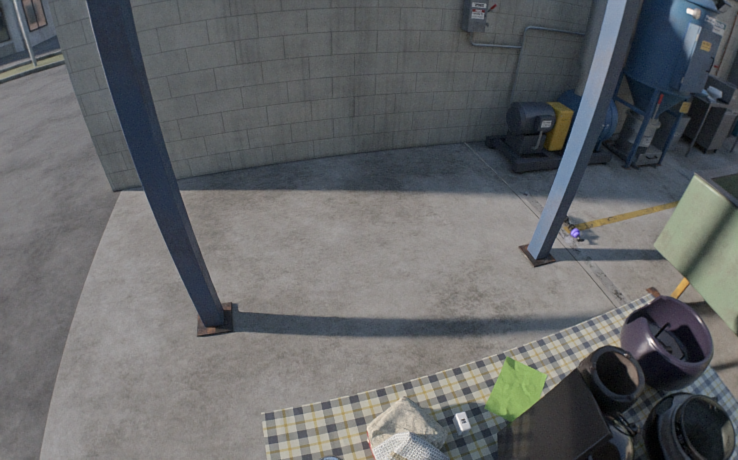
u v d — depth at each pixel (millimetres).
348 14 2730
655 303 1059
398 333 2042
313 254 2530
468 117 3677
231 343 1965
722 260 1504
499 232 2724
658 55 2840
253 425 1607
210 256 2498
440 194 3100
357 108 3318
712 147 4104
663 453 657
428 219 2836
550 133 3445
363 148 3618
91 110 2609
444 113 3578
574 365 1047
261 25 2616
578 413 660
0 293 2106
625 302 2156
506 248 2586
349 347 1970
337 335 2030
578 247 2591
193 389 1731
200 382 1765
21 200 3065
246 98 2980
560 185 2106
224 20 2510
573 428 636
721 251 1507
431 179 3280
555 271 2401
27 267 2334
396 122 3517
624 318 1178
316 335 2027
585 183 3321
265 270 2407
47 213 2884
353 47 2928
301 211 2900
